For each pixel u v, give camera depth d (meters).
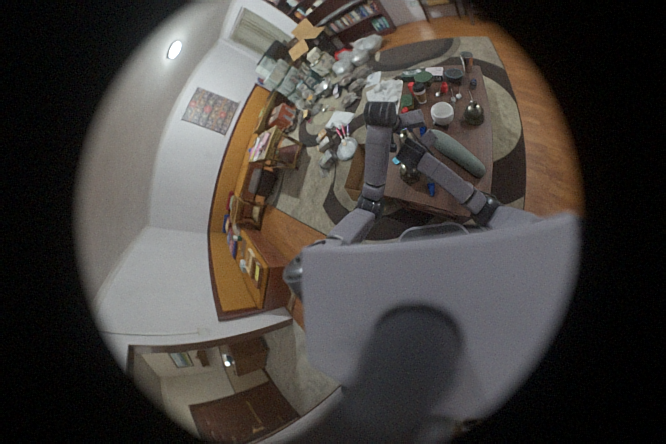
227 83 2.369
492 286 0.055
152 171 1.810
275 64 1.817
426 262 0.091
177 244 2.160
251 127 3.255
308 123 2.218
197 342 0.819
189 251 2.196
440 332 0.056
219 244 2.852
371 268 0.121
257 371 2.231
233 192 3.349
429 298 0.084
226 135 2.951
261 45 2.047
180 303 1.118
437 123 0.458
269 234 2.546
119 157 0.614
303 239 1.853
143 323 0.534
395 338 0.058
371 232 1.232
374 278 0.117
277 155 2.518
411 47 0.996
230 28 1.258
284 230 2.199
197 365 1.403
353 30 1.481
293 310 1.823
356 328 0.118
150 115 0.989
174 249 1.969
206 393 1.042
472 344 0.051
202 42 1.014
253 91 2.880
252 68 2.584
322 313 0.149
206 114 2.366
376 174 0.395
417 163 0.333
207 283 1.726
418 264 0.095
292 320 1.805
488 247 0.062
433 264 0.088
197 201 2.903
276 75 1.904
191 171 2.599
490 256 0.060
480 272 0.063
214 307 1.393
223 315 1.283
